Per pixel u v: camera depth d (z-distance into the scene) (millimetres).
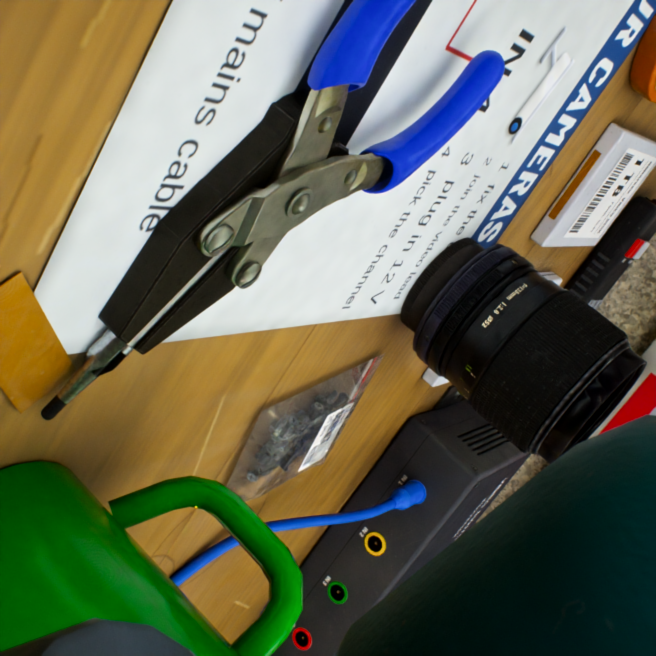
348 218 297
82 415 257
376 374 430
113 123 189
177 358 276
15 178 179
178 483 274
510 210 412
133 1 171
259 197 223
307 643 576
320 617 563
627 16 360
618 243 577
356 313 357
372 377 428
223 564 451
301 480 454
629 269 668
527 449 370
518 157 375
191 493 273
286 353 335
